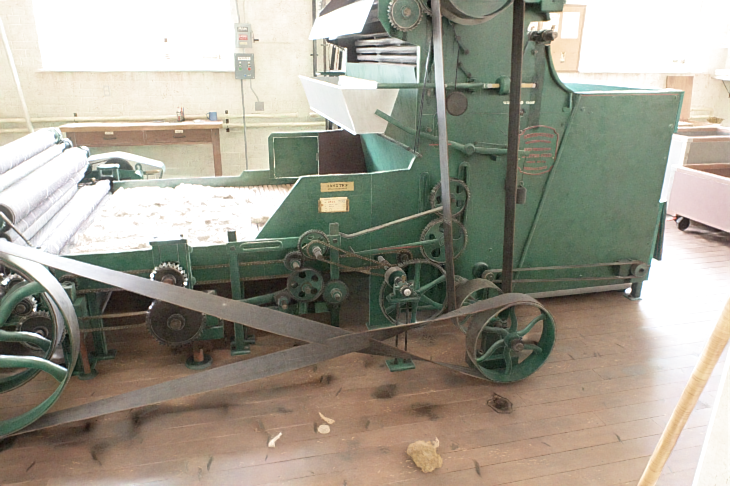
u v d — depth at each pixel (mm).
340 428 2262
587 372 2680
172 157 5831
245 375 2244
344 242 2878
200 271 2742
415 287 2968
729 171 4919
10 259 1854
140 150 5731
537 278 3252
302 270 2699
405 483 1975
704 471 751
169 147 5791
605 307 3378
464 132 2839
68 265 1945
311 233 2657
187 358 2771
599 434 2238
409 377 2626
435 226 2881
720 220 4324
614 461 2088
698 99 7178
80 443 2157
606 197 3183
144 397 2177
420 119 2691
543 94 2876
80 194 3719
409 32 2606
